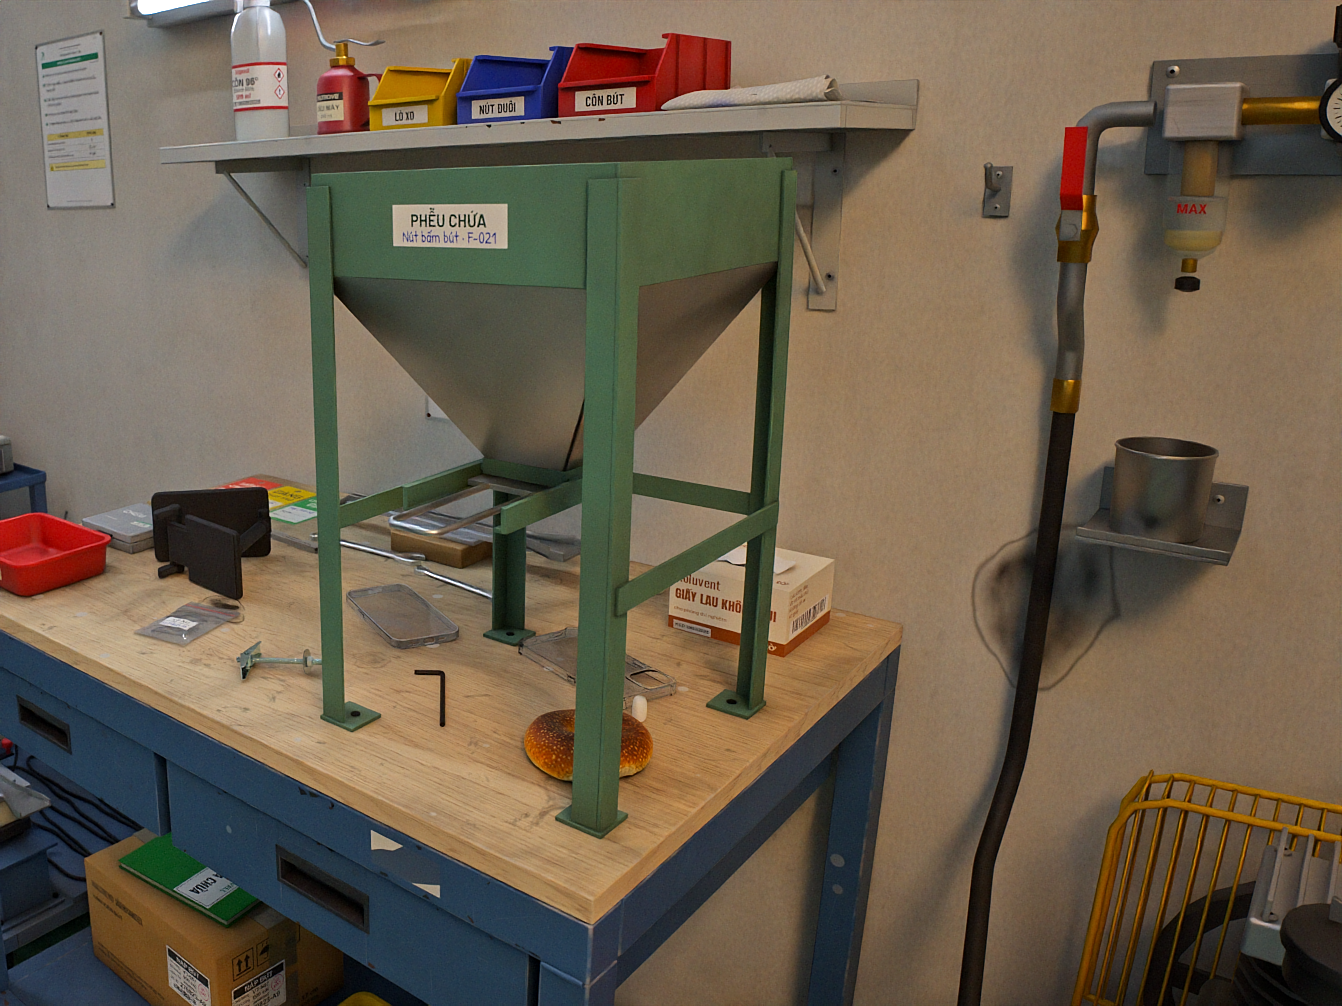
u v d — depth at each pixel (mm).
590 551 744
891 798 1154
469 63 1228
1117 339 932
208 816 1036
